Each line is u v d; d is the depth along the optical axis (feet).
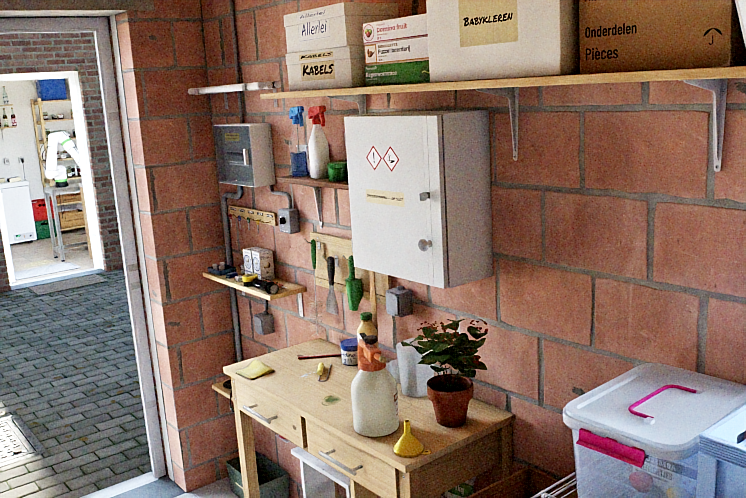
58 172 28.067
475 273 6.672
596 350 6.063
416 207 6.552
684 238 5.272
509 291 6.710
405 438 6.274
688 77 4.021
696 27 4.100
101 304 22.121
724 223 5.017
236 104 10.038
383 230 6.981
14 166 33.976
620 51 4.494
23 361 17.501
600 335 5.999
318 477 9.219
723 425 4.256
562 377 6.397
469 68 5.348
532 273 6.457
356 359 8.351
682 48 4.187
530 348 6.627
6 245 25.165
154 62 10.036
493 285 6.850
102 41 10.295
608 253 5.798
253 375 8.198
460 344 6.603
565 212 6.056
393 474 6.313
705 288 5.211
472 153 6.449
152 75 10.049
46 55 24.191
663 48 4.276
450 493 7.247
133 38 9.813
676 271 5.368
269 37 9.095
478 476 7.493
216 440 11.417
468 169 6.444
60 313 21.428
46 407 14.709
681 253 5.311
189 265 10.762
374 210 7.034
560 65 4.723
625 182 5.569
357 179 7.157
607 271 5.835
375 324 8.176
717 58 4.043
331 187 7.869
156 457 11.641
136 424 13.723
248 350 11.087
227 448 11.558
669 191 5.296
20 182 32.231
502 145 6.460
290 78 7.479
